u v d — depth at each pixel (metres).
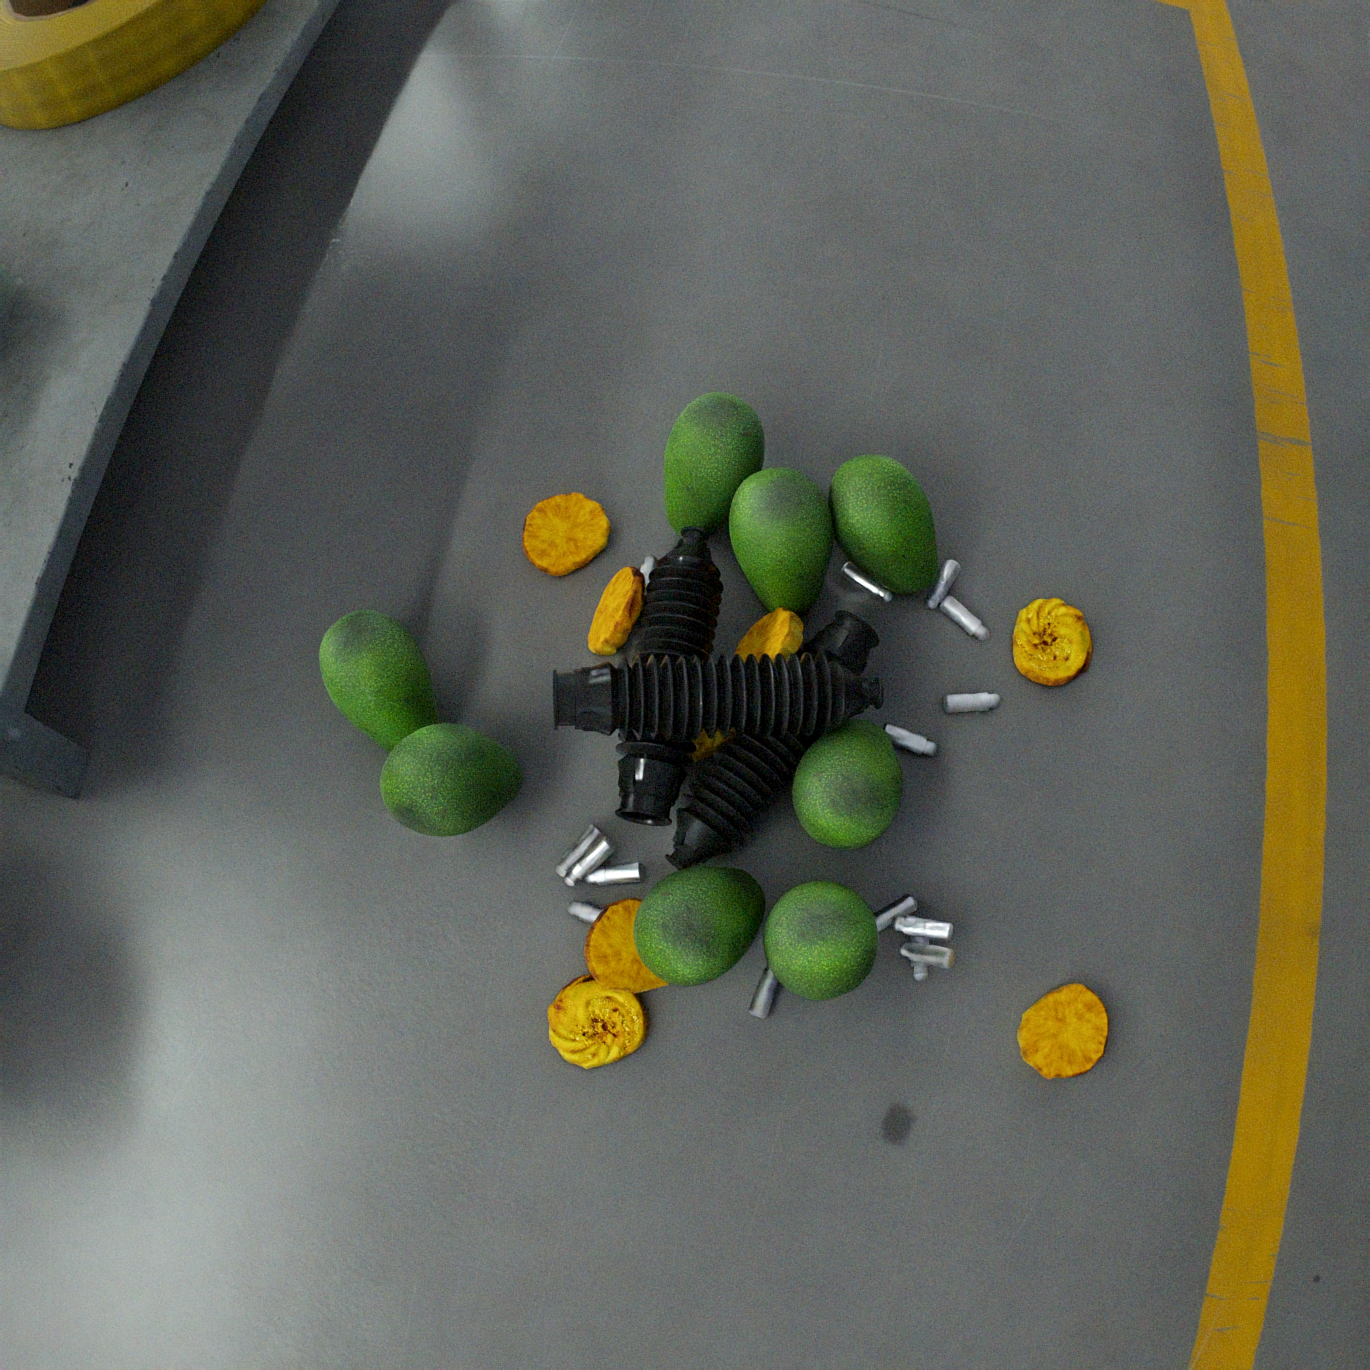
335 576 0.777
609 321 0.837
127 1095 0.665
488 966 0.691
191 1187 0.646
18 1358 0.599
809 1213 0.637
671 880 0.636
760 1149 0.651
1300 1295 0.595
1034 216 0.864
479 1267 0.630
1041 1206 0.630
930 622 0.753
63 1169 0.647
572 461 0.799
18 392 0.704
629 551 0.775
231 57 0.809
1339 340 0.824
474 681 0.750
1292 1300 0.595
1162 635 0.745
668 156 0.892
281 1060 0.673
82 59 0.734
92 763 0.740
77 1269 0.624
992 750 0.724
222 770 0.735
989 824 0.709
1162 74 0.929
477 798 0.653
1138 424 0.798
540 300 0.846
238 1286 0.624
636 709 0.635
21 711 0.651
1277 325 0.828
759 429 0.726
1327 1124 0.633
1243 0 0.979
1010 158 0.886
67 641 0.770
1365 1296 0.589
